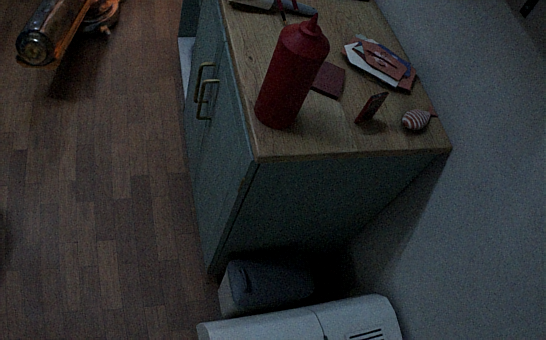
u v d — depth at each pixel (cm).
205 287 138.5
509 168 70.6
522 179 67.5
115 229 140.3
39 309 119.0
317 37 60.0
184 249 143.3
